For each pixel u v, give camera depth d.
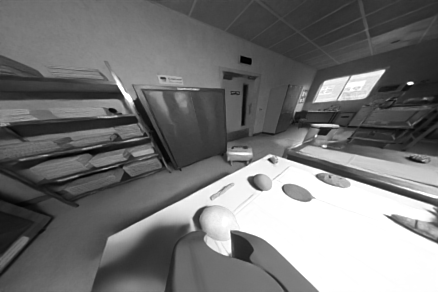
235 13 1.204
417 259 0.167
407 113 2.426
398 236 0.196
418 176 0.333
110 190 1.305
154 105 0.940
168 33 1.174
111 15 0.924
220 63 1.651
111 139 1.066
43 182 0.895
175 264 0.052
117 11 0.932
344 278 0.155
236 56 1.747
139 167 1.314
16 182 1.052
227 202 0.297
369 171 0.372
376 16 1.421
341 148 0.569
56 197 0.966
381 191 0.292
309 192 0.301
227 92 2.086
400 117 2.513
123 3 0.930
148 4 1.008
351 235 0.203
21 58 0.794
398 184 0.311
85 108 0.872
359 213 0.237
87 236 0.810
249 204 0.285
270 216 0.250
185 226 0.244
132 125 1.129
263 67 2.190
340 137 2.490
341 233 0.207
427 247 0.179
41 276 0.617
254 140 2.784
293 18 1.341
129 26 1.004
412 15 1.456
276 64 2.366
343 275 0.158
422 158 0.392
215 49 1.519
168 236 0.226
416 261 0.165
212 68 1.617
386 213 0.236
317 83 3.748
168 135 1.136
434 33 1.945
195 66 1.474
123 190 1.287
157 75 1.285
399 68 2.531
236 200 0.301
